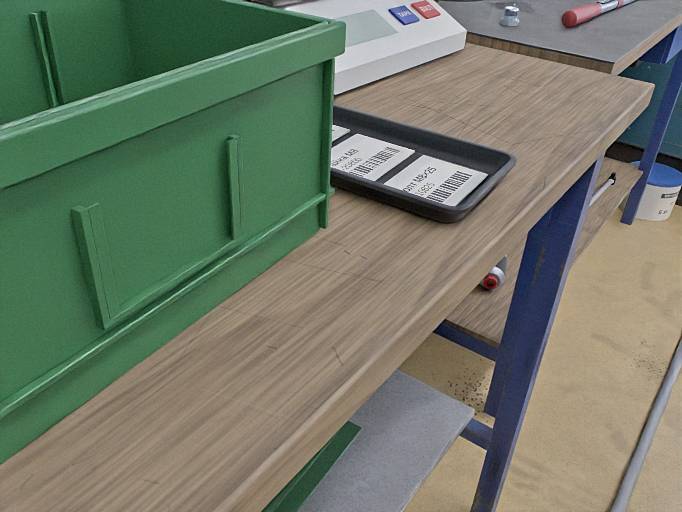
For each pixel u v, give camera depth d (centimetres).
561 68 82.4
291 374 33.4
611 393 158.9
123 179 28.1
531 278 127.5
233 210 34.7
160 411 30.8
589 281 199.8
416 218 47.8
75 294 28.0
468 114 66.7
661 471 139.5
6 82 41.0
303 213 41.5
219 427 30.2
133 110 26.3
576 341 175.1
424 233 46.0
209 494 27.1
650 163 217.4
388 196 48.2
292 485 102.3
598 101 72.1
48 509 26.2
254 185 36.6
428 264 42.7
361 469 106.6
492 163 54.6
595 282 199.5
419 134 57.5
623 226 230.3
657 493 134.6
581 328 180.0
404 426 114.8
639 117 243.1
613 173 208.2
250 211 37.2
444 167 54.1
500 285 155.0
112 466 28.1
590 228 184.9
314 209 43.6
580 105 70.7
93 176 26.6
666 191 227.5
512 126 64.5
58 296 27.2
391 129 58.9
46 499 26.6
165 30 45.1
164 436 29.6
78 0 43.3
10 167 22.5
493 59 84.4
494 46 111.0
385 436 112.7
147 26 46.0
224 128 32.7
